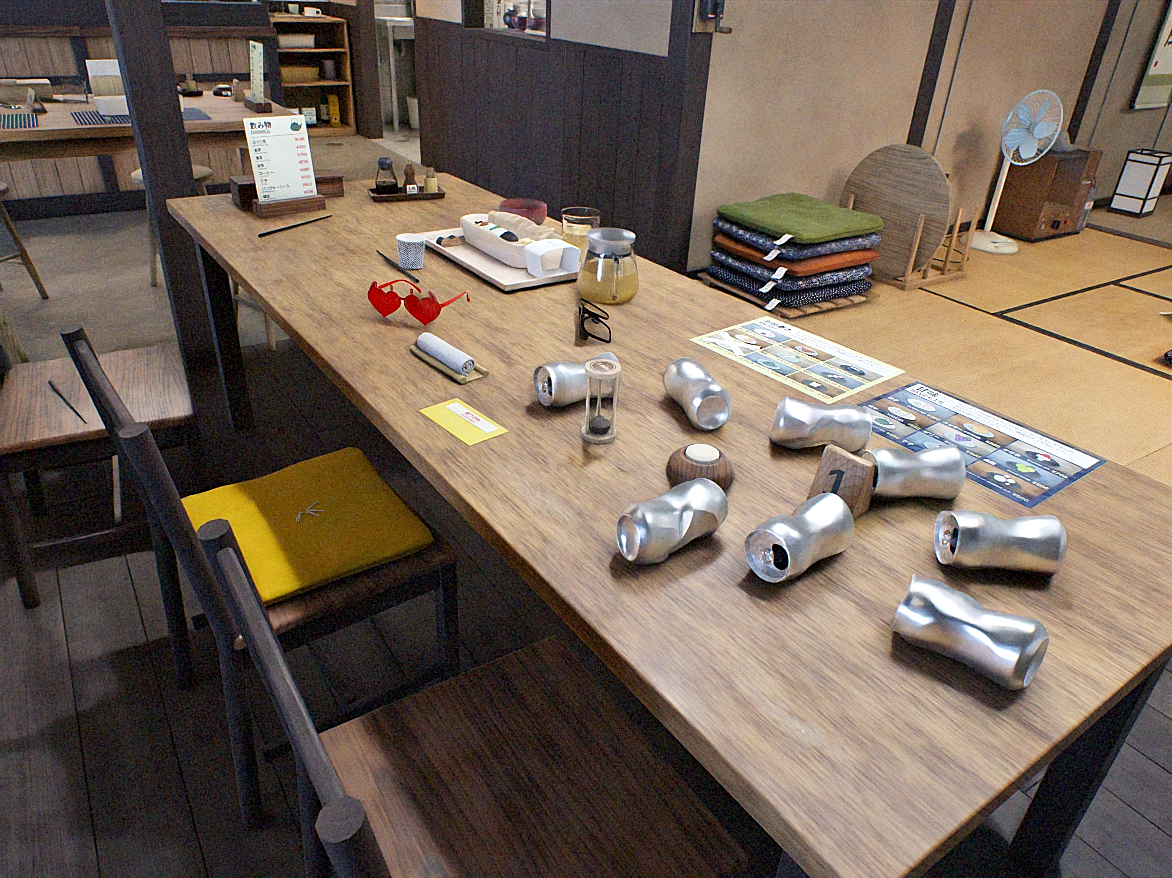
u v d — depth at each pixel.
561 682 1.081
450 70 4.946
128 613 1.706
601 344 1.399
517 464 1.048
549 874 0.850
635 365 1.330
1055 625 0.824
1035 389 2.871
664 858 0.871
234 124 2.746
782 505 0.992
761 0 3.294
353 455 1.496
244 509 1.336
